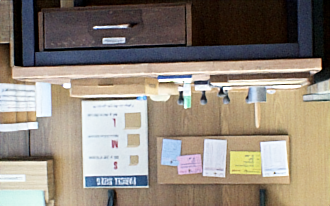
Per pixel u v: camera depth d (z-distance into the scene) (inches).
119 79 76.86
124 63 76.57
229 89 96.08
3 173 101.96
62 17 77.66
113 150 102.81
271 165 98.84
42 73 76.23
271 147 98.74
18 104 82.87
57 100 104.57
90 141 103.36
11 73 79.50
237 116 100.26
